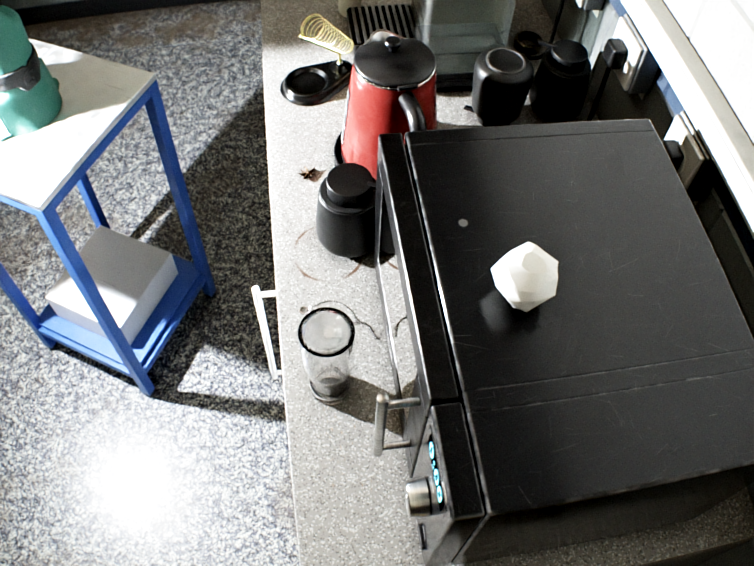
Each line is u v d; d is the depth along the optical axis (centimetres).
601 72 121.3
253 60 266.5
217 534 167.4
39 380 188.3
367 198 96.8
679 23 93.1
